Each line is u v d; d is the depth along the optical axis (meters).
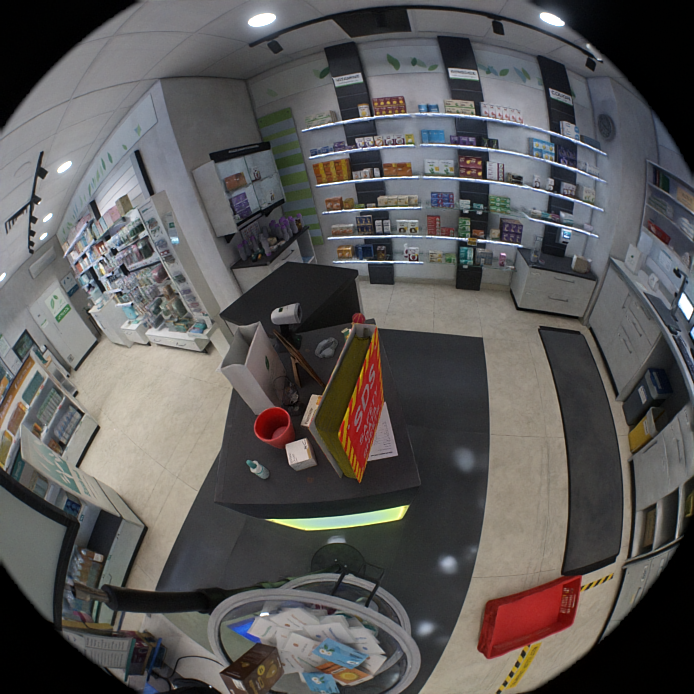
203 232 1.838
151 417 2.179
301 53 1.155
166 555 1.132
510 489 1.156
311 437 0.706
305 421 0.722
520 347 1.916
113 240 1.825
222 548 1.213
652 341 0.715
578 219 1.500
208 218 1.767
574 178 1.194
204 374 2.497
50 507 0.071
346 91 1.467
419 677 0.357
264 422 0.695
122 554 0.931
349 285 1.450
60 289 2.863
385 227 2.342
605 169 0.830
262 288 1.556
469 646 0.458
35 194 0.766
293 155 2.167
